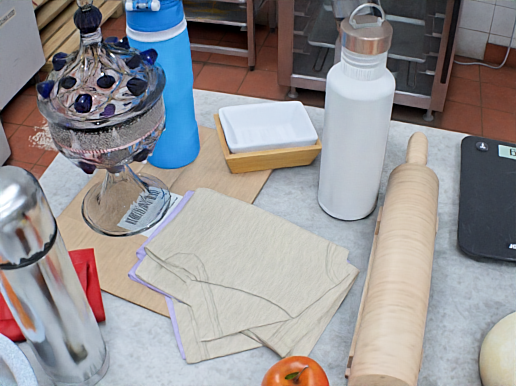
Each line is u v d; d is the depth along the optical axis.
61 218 0.713
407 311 0.527
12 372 0.485
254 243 0.663
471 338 0.585
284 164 0.766
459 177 0.763
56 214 0.725
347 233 0.696
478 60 2.619
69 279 0.466
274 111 0.799
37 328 0.470
